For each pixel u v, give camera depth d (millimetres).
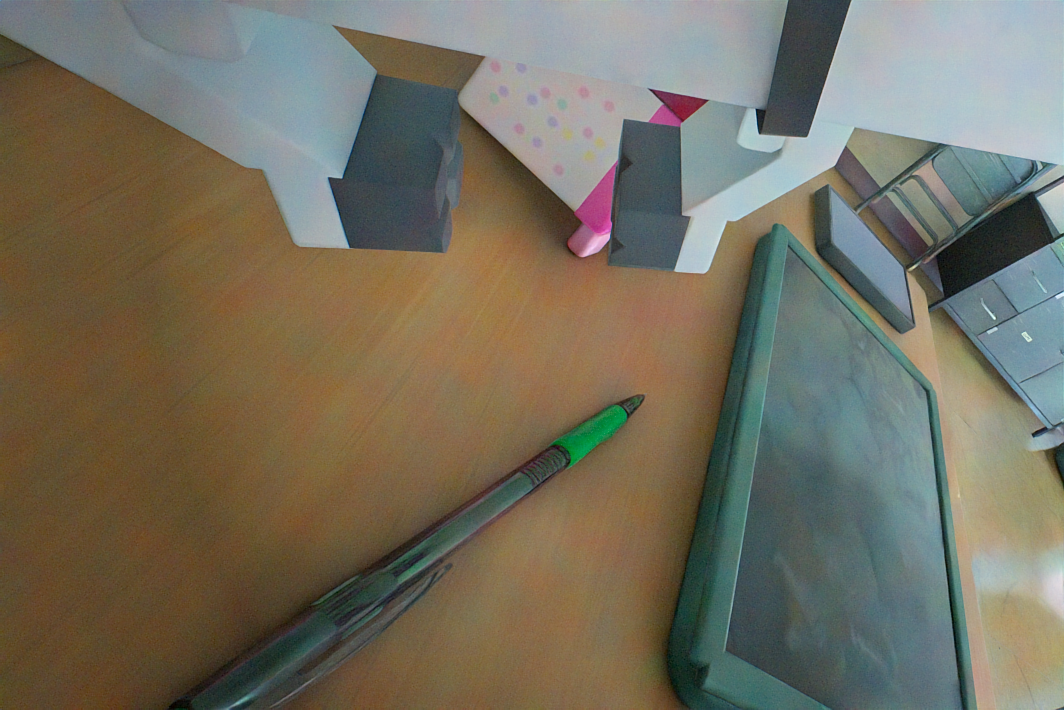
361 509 165
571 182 249
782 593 250
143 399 146
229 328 162
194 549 141
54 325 142
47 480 132
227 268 168
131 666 129
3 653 121
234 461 151
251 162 78
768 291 347
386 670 155
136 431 143
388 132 88
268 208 182
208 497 146
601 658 196
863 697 262
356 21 58
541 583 191
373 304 190
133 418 143
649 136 105
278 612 146
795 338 352
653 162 102
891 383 431
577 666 189
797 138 88
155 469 142
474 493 188
